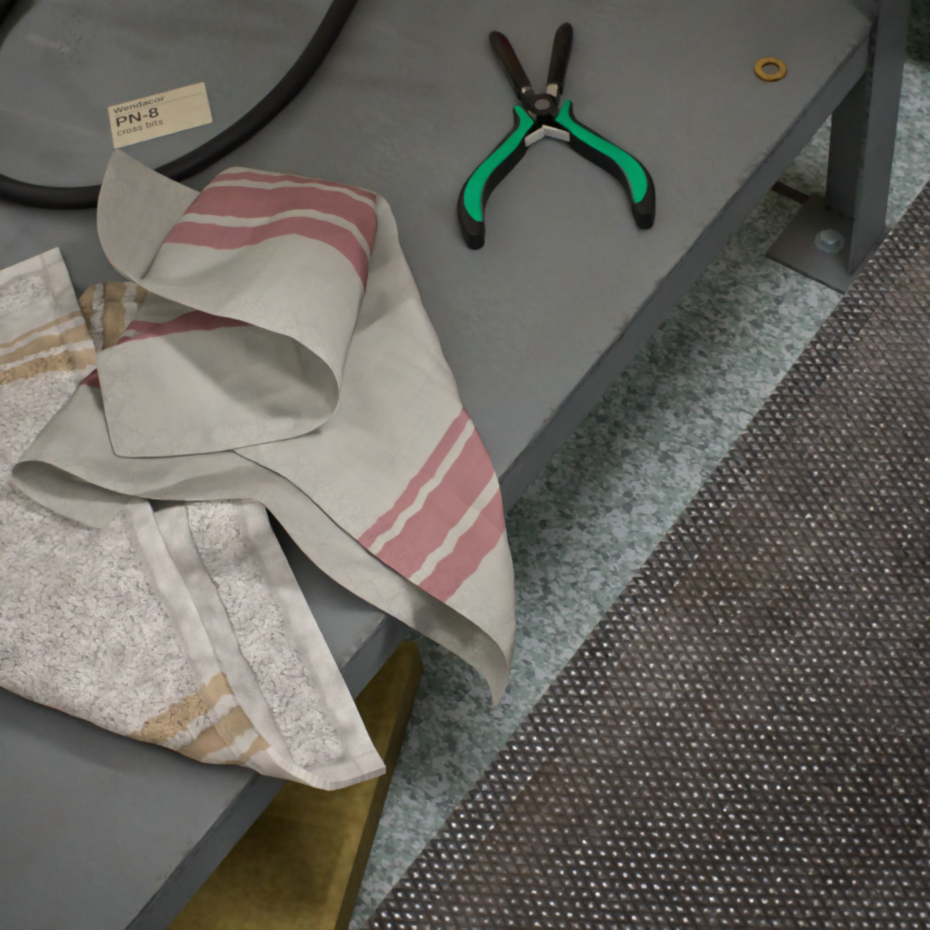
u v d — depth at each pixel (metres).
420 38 0.881
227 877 0.824
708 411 0.982
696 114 0.835
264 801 0.688
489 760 0.879
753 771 0.385
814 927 0.364
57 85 0.889
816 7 0.870
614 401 0.992
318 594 0.709
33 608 0.680
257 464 0.732
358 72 0.871
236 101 0.868
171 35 0.901
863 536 0.415
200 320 0.760
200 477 0.715
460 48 0.874
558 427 0.760
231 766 0.671
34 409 0.741
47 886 0.649
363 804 0.842
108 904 0.643
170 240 0.794
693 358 1.003
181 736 0.658
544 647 0.911
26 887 0.649
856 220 0.980
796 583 0.410
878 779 0.381
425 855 0.382
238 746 0.652
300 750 0.669
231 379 0.756
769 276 1.031
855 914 0.365
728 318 1.017
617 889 0.373
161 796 0.666
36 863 0.654
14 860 0.656
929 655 0.397
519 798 0.387
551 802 0.386
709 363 1.000
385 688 0.873
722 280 1.032
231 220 0.797
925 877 0.368
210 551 0.697
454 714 0.895
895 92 0.930
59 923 0.640
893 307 0.452
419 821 0.864
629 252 0.792
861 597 0.407
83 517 0.701
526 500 0.961
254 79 0.876
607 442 0.977
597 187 0.815
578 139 0.817
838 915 0.365
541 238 0.801
